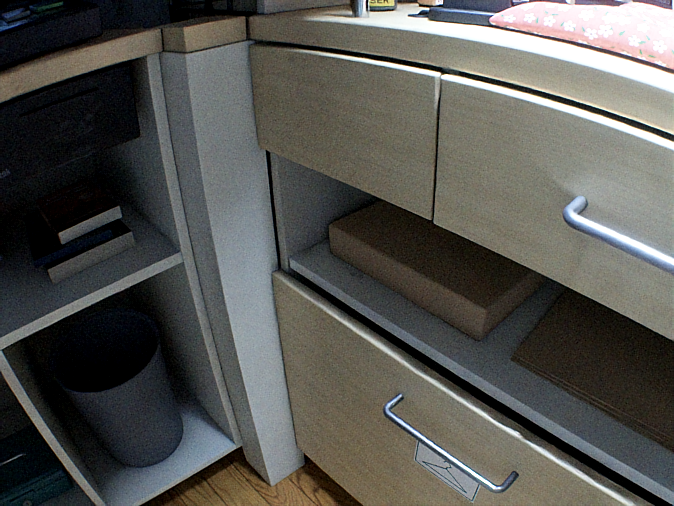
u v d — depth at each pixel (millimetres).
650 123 258
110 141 551
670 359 473
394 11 510
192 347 886
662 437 388
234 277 690
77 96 498
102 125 535
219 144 590
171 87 567
